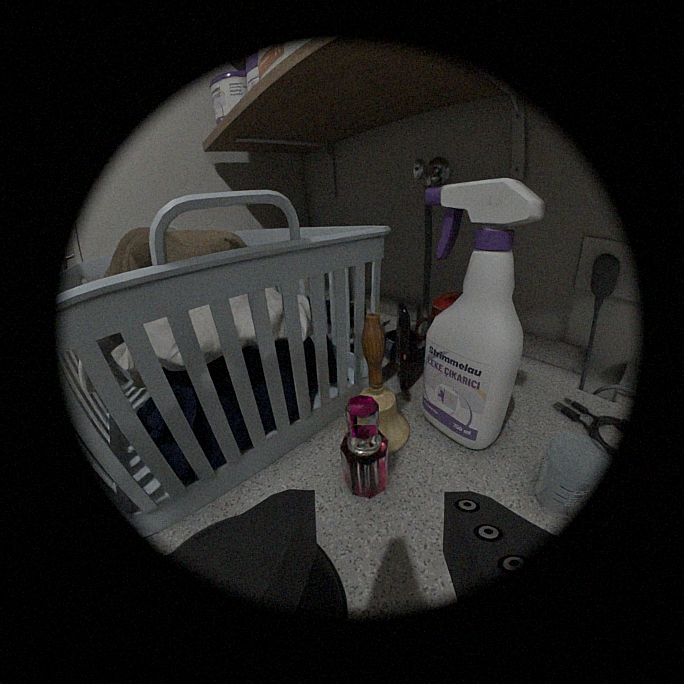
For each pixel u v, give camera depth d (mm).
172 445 254
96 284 132
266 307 225
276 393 262
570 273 363
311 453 299
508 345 223
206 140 519
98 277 502
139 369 168
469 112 384
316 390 402
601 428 277
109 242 499
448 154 441
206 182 600
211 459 271
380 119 472
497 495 230
